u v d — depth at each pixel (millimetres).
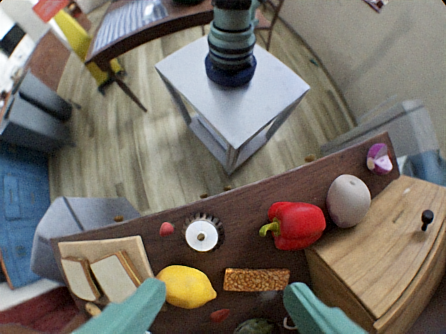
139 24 492
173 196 1120
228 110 461
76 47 669
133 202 1117
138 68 1309
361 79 869
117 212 856
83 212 580
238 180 1128
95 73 1029
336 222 209
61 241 252
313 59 1299
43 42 738
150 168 1152
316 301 51
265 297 235
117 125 1215
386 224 158
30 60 622
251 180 1127
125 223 260
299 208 199
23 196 714
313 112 1199
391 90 616
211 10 495
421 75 289
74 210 528
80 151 1193
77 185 1144
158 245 254
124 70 1216
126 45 558
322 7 750
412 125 308
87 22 1474
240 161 1006
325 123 1184
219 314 215
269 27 832
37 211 873
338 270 147
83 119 1246
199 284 194
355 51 768
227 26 275
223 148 941
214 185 1126
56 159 1193
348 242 180
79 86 1331
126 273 206
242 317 229
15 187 608
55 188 1144
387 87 642
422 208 116
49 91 753
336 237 204
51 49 965
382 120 478
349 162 270
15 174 638
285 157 1146
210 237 225
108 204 836
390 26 304
